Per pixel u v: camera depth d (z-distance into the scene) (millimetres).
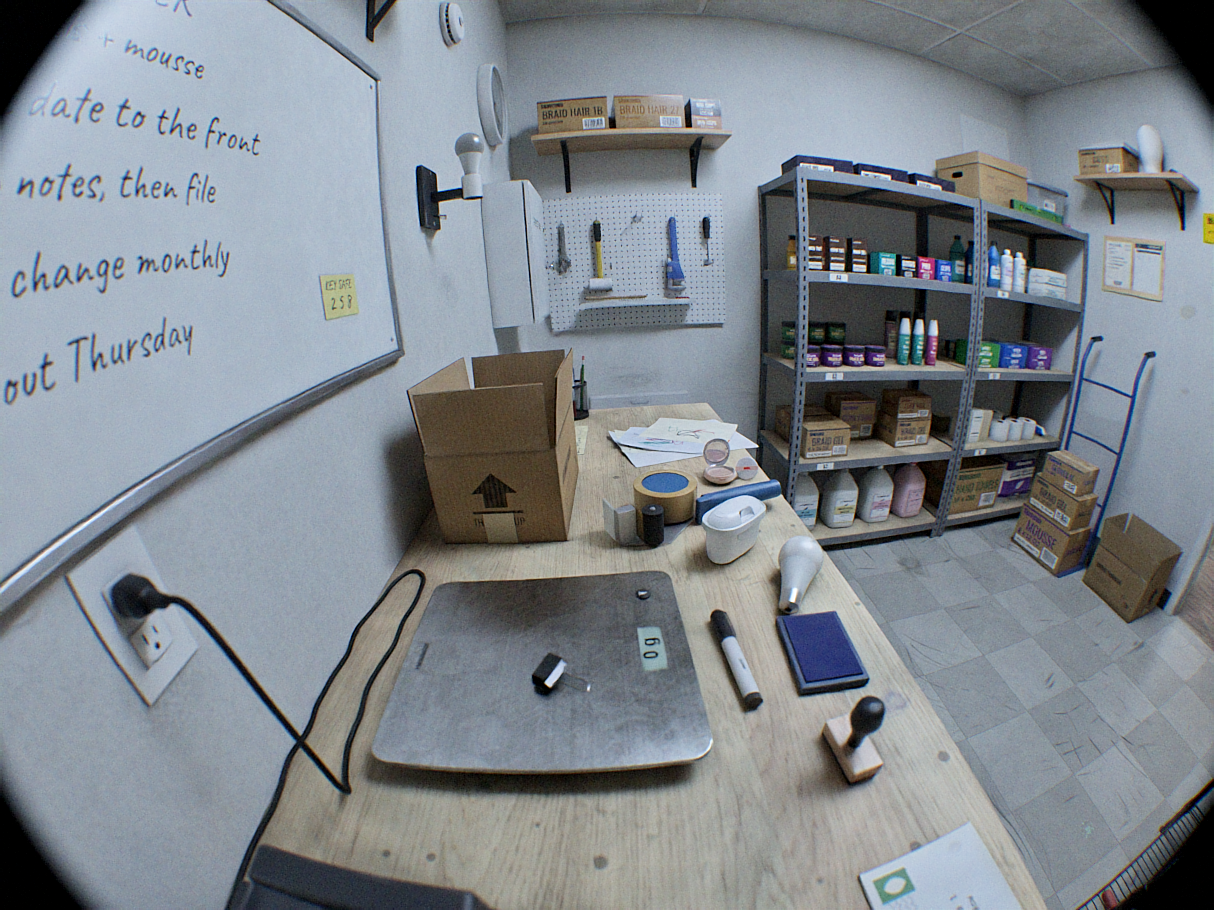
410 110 678
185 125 205
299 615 400
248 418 340
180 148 209
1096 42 683
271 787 284
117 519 186
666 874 245
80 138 114
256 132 295
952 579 1719
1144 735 675
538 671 395
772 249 1929
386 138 601
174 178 212
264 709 312
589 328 2035
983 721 1034
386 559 621
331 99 410
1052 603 1406
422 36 667
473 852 262
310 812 271
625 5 1398
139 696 181
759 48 1539
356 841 255
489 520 676
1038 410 2049
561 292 1968
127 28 106
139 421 213
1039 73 1166
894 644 1450
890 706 355
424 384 659
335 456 509
